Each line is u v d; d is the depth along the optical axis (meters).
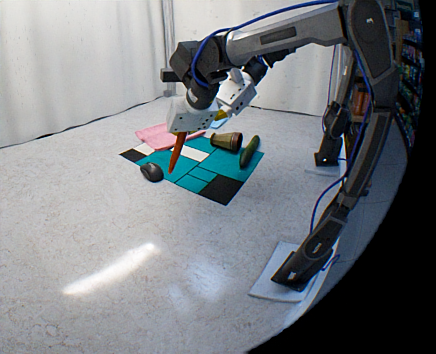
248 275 0.173
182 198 0.467
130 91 1.214
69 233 0.387
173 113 0.442
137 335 0.113
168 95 1.321
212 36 0.333
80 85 1.018
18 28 0.841
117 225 0.408
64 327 0.136
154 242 0.340
